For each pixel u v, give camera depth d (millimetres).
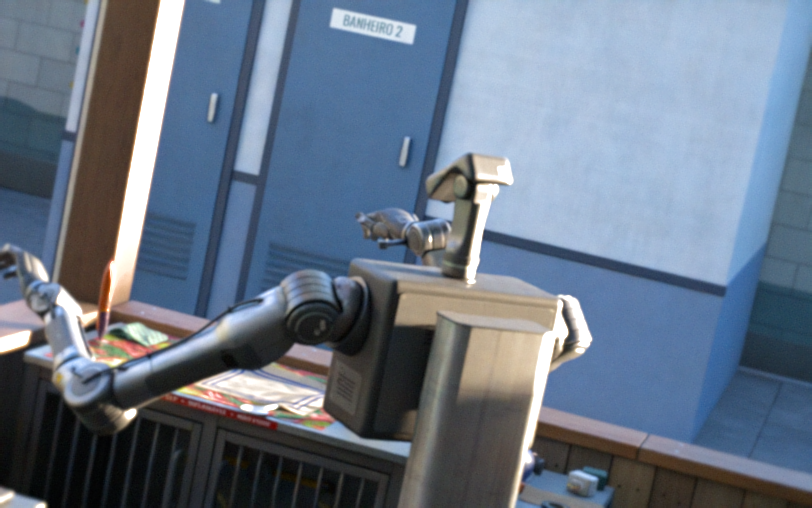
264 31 9291
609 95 8877
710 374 9146
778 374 11240
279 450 3929
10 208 11740
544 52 8938
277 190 9307
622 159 8889
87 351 3601
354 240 9227
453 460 3309
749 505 4216
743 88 8712
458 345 3268
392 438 3385
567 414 4423
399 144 9123
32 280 3780
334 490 4406
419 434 3328
